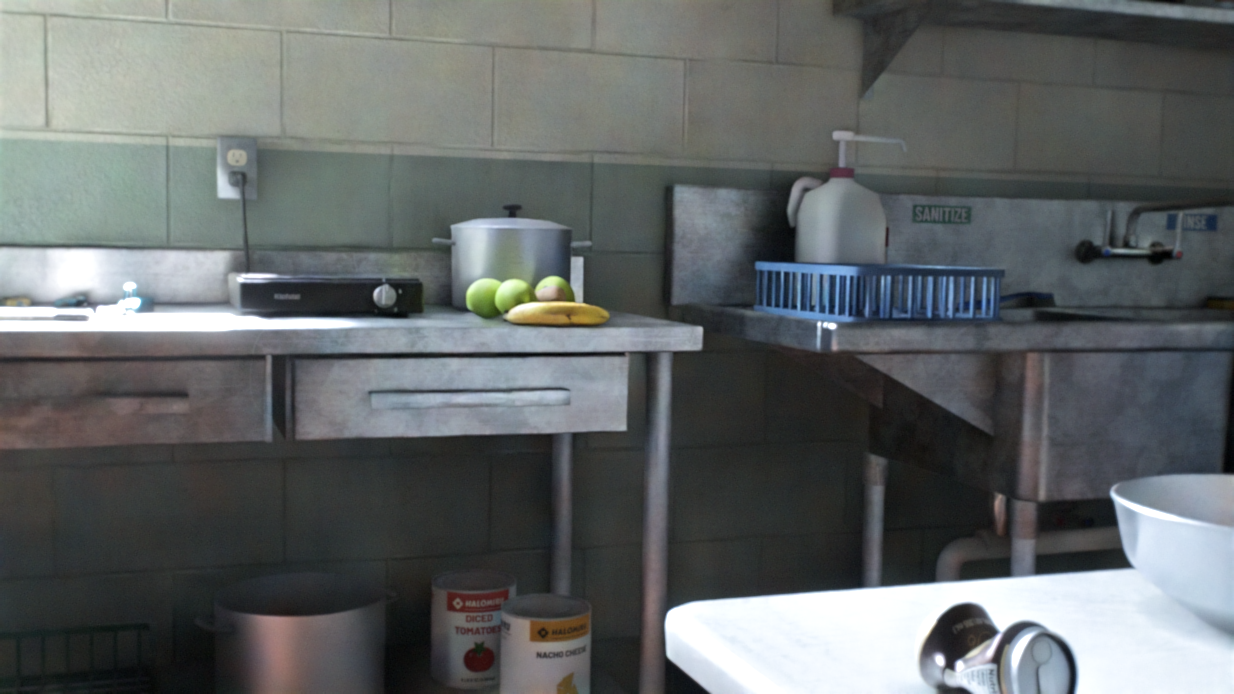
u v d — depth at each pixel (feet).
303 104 8.217
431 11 8.424
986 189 9.869
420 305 7.060
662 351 6.847
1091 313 9.246
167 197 8.004
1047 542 9.035
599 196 8.892
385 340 6.371
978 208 9.689
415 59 8.417
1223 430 7.917
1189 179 10.467
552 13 8.681
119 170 7.904
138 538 8.116
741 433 9.383
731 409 9.342
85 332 5.930
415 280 7.084
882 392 8.938
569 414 6.720
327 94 8.259
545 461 8.927
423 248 8.536
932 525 9.964
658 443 7.022
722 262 9.064
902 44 8.931
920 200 9.526
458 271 7.797
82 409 5.862
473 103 8.562
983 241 9.727
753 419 9.405
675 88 9.003
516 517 8.893
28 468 7.879
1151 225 10.205
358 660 7.080
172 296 7.993
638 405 9.111
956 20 9.369
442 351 6.466
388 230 8.453
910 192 9.662
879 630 3.444
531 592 8.973
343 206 8.349
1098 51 10.088
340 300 6.926
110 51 7.832
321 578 7.777
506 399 6.490
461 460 8.737
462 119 8.547
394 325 6.488
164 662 8.229
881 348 6.924
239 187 7.608
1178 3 9.378
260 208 8.186
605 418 6.785
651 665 7.120
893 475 9.817
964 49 9.707
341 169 8.325
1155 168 10.352
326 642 6.939
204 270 8.040
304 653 6.901
